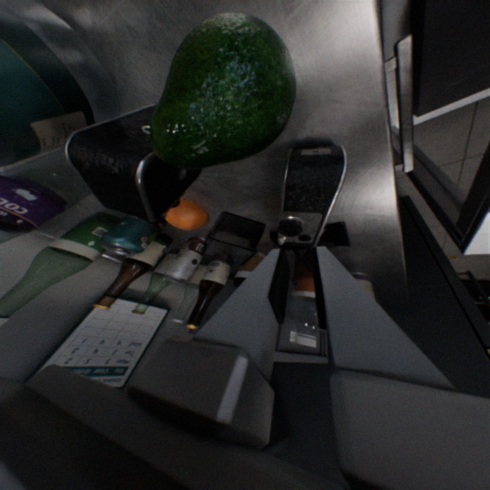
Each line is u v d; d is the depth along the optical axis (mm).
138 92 145
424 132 691
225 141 93
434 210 334
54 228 375
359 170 167
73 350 359
